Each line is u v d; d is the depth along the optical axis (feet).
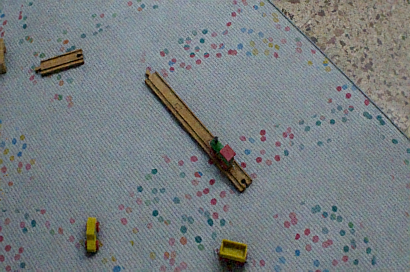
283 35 5.641
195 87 5.389
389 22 5.752
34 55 5.558
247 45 5.589
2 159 5.077
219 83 5.407
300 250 4.727
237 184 4.947
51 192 4.944
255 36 5.635
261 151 5.112
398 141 5.149
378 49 5.605
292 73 5.455
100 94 5.361
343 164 5.055
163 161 5.072
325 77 5.437
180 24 5.697
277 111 5.281
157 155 5.097
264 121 5.238
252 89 5.380
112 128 5.210
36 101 5.334
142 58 5.528
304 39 5.623
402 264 4.657
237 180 4.951
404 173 5.013
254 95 5.352
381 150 5.111
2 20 5.754
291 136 5.173
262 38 5.625
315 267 4.663
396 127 5.211
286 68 5.478
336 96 5.349
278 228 4.810
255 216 4.857
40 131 5.198
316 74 5.451
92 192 4.947
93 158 5.084
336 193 4.939
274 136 5.174
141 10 5.776
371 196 4.924
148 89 5.382
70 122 5.237
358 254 4.704
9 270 4.637
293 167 5.045
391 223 4.815
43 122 5.238
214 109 5.291
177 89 5.381
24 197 4.922
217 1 5.820
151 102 5.323
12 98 5.350
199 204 4.904
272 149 5.120
